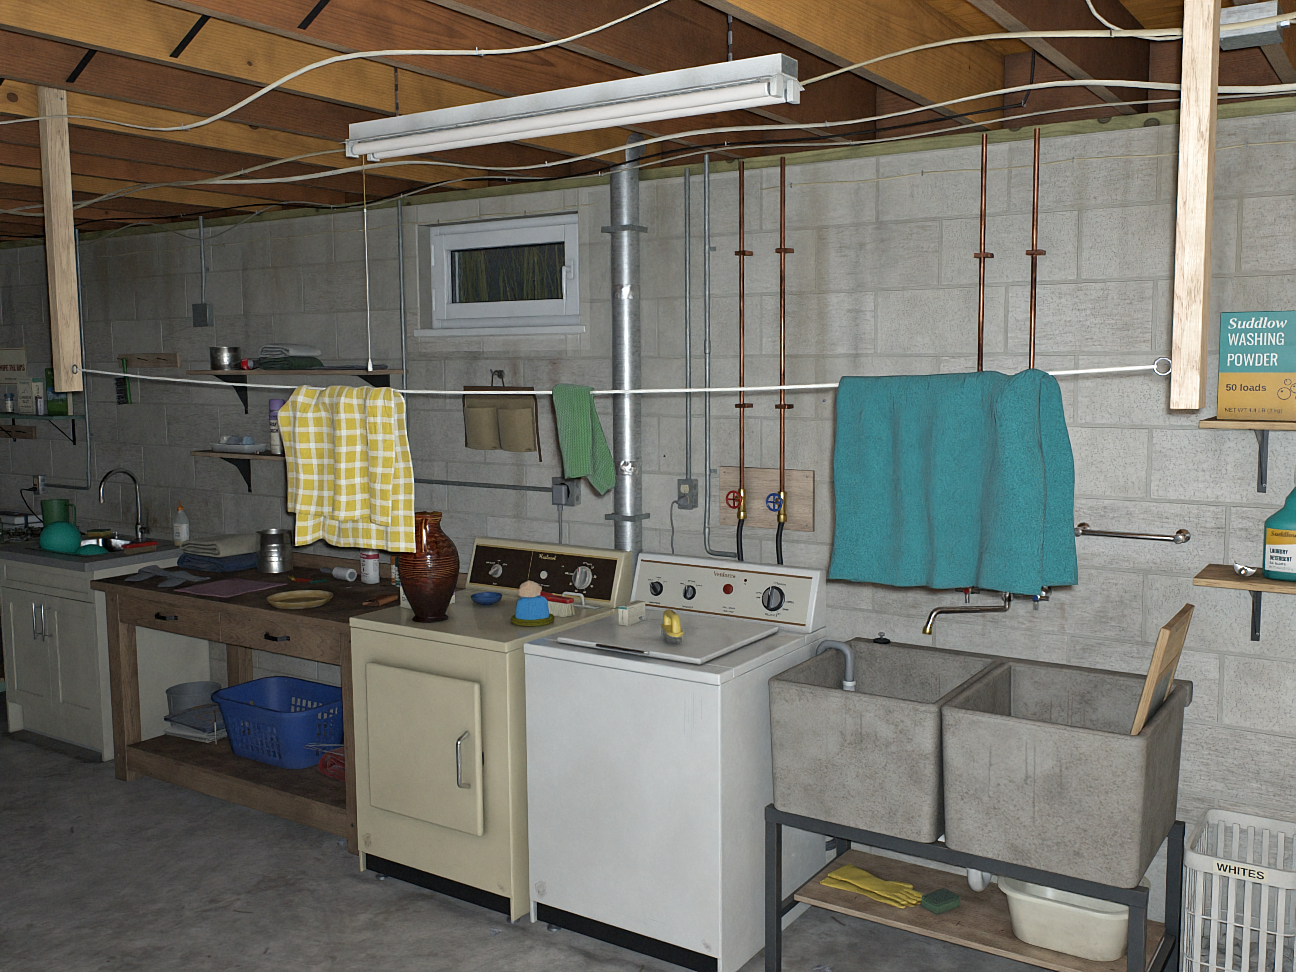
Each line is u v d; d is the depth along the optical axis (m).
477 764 3.674
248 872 4.142
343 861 4.226
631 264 4.090
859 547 1.991
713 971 3.349
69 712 5.426
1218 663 3.251
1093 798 2.849
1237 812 3.201
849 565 2.001
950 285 3.572
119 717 5.027
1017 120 3.537
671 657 3.361
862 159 3.687
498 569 4.360
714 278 4.014
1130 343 3.303
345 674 4.221
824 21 2.538
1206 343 1.704
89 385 6.088
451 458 4.749
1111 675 3.323
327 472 2.715
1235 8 2.249
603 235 4.248
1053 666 3.448
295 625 4.349
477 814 3.690
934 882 3.557
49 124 3.173
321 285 5.076
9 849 4.355
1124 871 2.831
